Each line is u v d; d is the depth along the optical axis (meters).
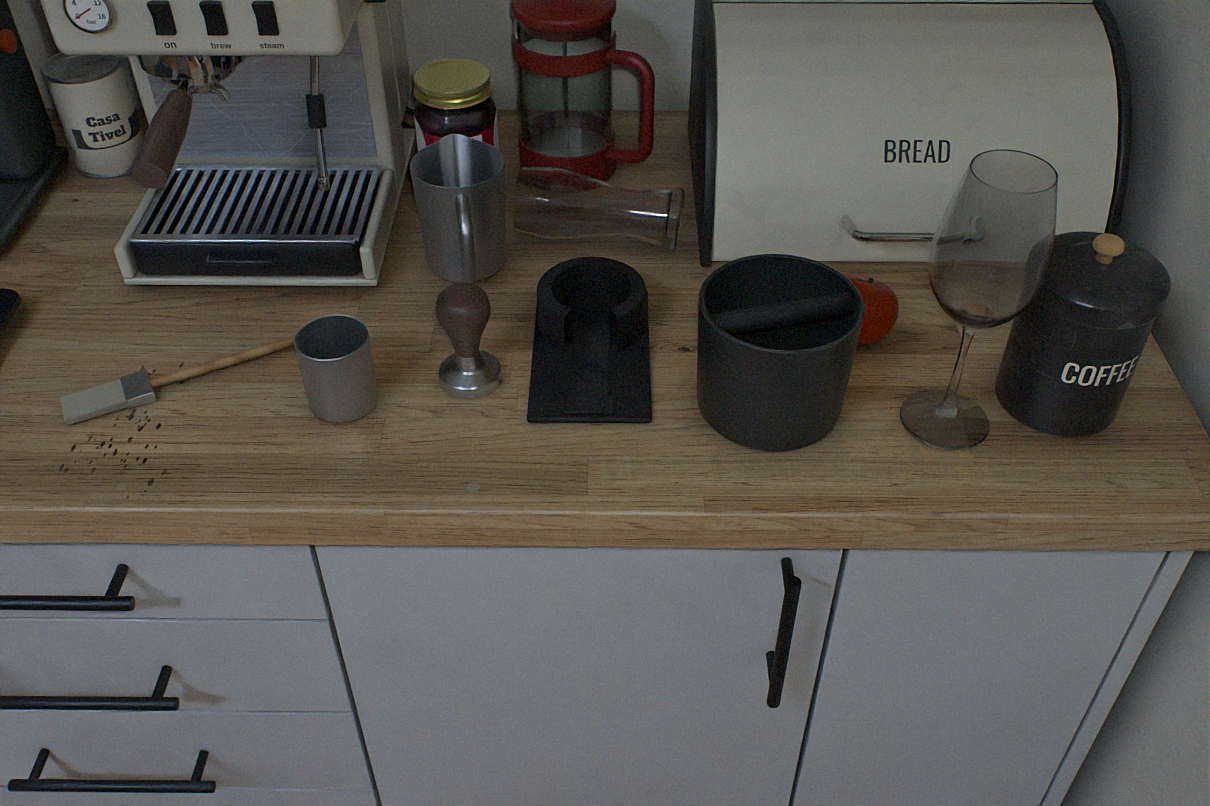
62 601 0.918
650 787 1.180
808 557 0.934
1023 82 1.025
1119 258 0.843
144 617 0.998
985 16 1.061
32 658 1.040
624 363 0.959
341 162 1.107
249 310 1.024
